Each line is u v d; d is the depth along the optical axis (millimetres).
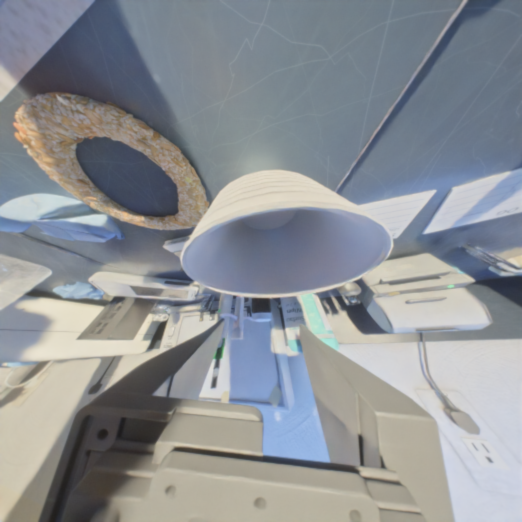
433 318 199
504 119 91
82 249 197
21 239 175
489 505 185
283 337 383
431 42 66
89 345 372
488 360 270
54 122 77
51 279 277
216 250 67
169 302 401
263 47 66
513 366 256
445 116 89
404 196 138
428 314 200
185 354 70
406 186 129
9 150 97
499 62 72
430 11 60
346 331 364
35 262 222
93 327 311
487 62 72
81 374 553
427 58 69
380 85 77
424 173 119
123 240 183
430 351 302
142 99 79
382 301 224
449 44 67
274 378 285
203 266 56
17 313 299
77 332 362
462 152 107
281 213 101
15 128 88
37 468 374
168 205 139
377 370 307
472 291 342
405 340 316
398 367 300
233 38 64
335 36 64
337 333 367
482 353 278
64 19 59
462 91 80
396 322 214
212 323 404
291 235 99
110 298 395
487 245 218
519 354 264
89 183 115
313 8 59
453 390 258
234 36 64
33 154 90
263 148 101
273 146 100
